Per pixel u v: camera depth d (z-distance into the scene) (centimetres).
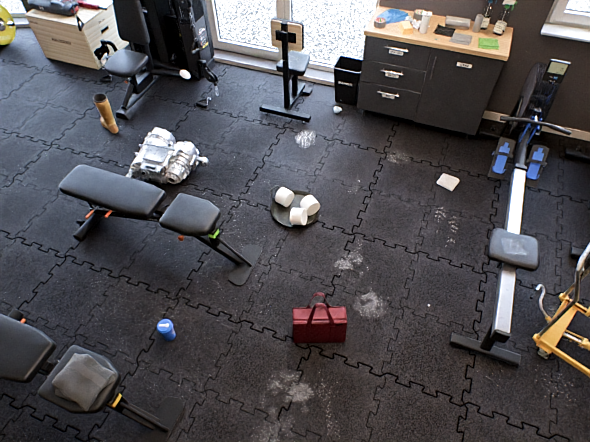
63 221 354.5
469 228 342.4
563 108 390.0
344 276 317.4
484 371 272.7
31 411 262.6
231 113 437.4
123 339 290.4
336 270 320.7
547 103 327.2
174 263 327.2
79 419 259.4
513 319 294.0
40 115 441.6
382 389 267.1
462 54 343.2
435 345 283.8
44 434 254.5
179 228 290.8
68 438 252.9
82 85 472.8
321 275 318.3
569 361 262.3
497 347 275.3
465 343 277.1
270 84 467.0
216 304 305.3
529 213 350.6
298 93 441.5
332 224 347.4
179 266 325.4
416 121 405.3
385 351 282.0
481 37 347.6
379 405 261.3
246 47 485.2
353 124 423.3
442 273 317.4
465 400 262.1
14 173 390.2
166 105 447.7
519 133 351.5
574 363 260.4
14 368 232.8
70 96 460.7
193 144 409.6
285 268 322.6
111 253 333.9
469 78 355.6
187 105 447.0
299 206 359.5
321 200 363.3
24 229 350.1
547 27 351.4
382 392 266.0
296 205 360.2
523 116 338.6
